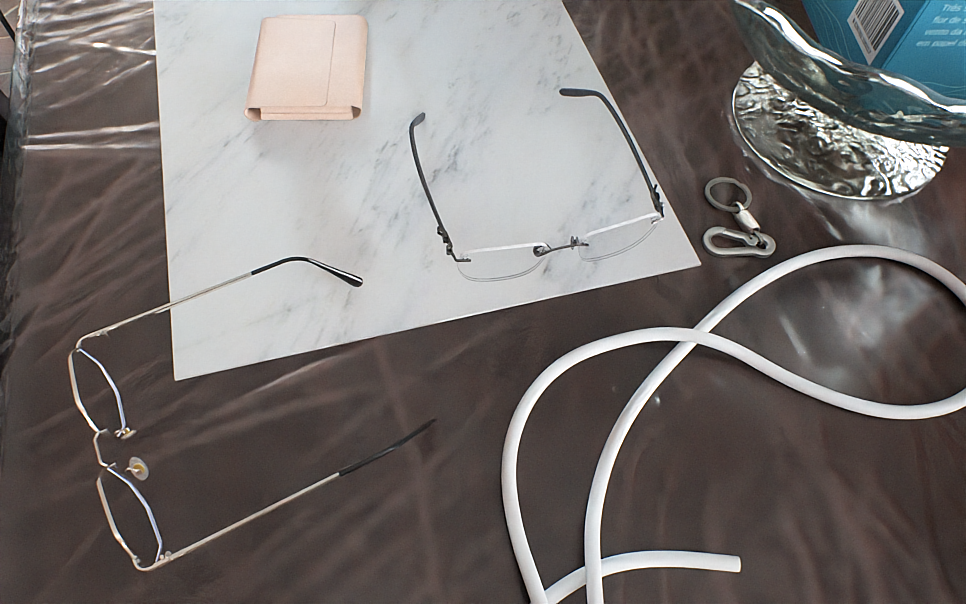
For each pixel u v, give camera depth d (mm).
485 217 441
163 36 522
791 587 333
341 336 394
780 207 454
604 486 348
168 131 472
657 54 529
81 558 331
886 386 390
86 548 333
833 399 377
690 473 361
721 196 458
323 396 377
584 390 383
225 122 477
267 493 349
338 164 460
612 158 470
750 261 431
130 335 393
